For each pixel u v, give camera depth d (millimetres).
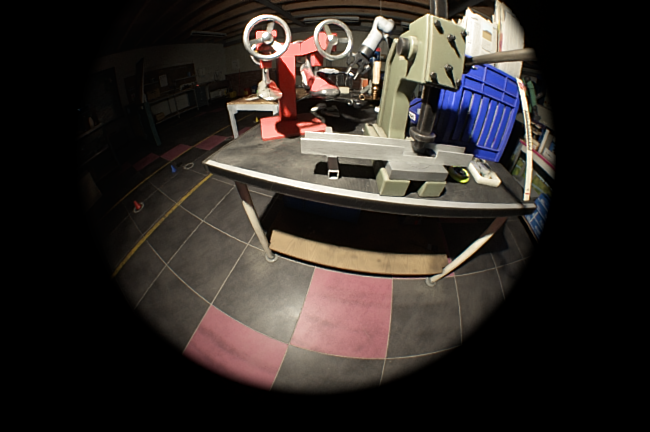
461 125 435
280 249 766
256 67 5958
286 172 413
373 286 686
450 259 711
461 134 456
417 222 805
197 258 761
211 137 2553
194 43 4195
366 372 239
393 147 305
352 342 407
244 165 438
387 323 470
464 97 387
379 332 434
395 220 915
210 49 5055
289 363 307
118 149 2180
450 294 498
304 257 729
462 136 452
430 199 308
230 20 3411
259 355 325
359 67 687
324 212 944
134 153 2008
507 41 203
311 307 600
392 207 321
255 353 331
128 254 538
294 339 432
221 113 4061
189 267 685
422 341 313
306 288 701
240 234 1001
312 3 2830
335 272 790
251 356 311
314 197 368
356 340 415
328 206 906
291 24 4769
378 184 348
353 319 525
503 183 305
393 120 446
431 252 664
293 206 1008
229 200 1292
